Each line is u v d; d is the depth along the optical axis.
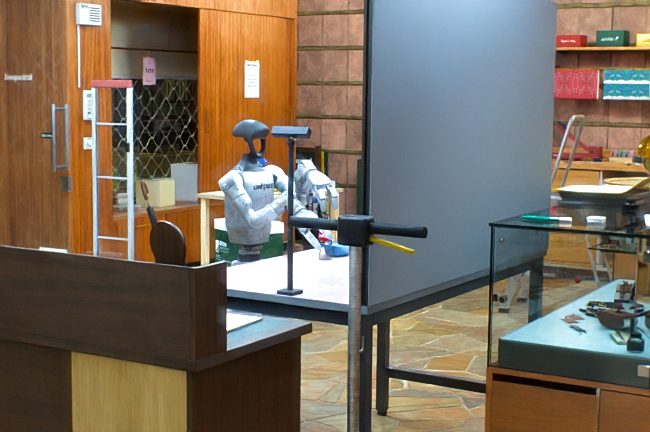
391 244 2.823
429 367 5.811
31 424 3.042
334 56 10.168
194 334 2.704
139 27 8.981
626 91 8.642
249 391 2.958
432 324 6.881
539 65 4.273
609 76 8.700
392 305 3.397
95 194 7.297
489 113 3.901
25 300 2.992
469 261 3.846
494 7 3.873
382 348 4.903
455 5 3.608
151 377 2.801
